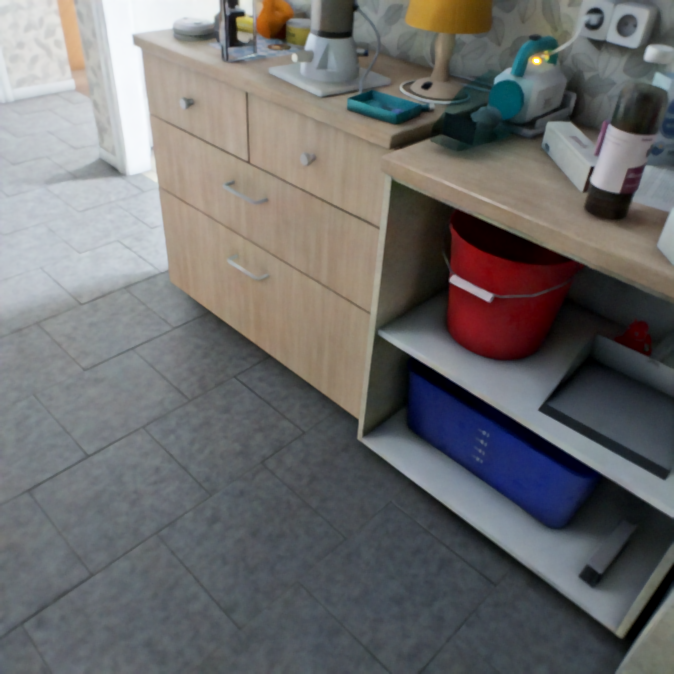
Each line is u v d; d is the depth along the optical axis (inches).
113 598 50.23
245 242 65.39
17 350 73.21
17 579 51.01
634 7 44.02
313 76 52.60
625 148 34.99
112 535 54.69
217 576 52.22
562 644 49.34
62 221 97.68
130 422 65.25
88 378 70.15
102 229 96.44
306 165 52.21
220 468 61.21
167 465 61.14
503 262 44.49
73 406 66.60
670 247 34.19
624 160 35.35
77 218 98.70
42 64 139.60
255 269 66.15
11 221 96.71
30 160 114.72
